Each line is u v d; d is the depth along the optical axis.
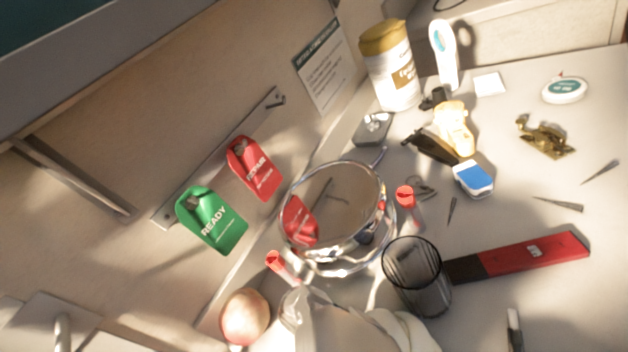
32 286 0.285
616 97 0.414
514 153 0.432
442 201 0.435
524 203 0.371
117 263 0.341
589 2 0.572
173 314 0.398
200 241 0.422
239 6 0.446
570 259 0.299
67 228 0.303
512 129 0.467
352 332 0.183
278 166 0.534
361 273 0.399
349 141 0.685
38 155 0.174
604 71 0.458
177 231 0.394
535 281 0.305
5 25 0.157
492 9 0.659
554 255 0.302
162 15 0.189
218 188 0.439
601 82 0.446
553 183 0.370
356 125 0.709
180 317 0.406
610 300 0.266
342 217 0.390
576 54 0.516
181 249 0.400
